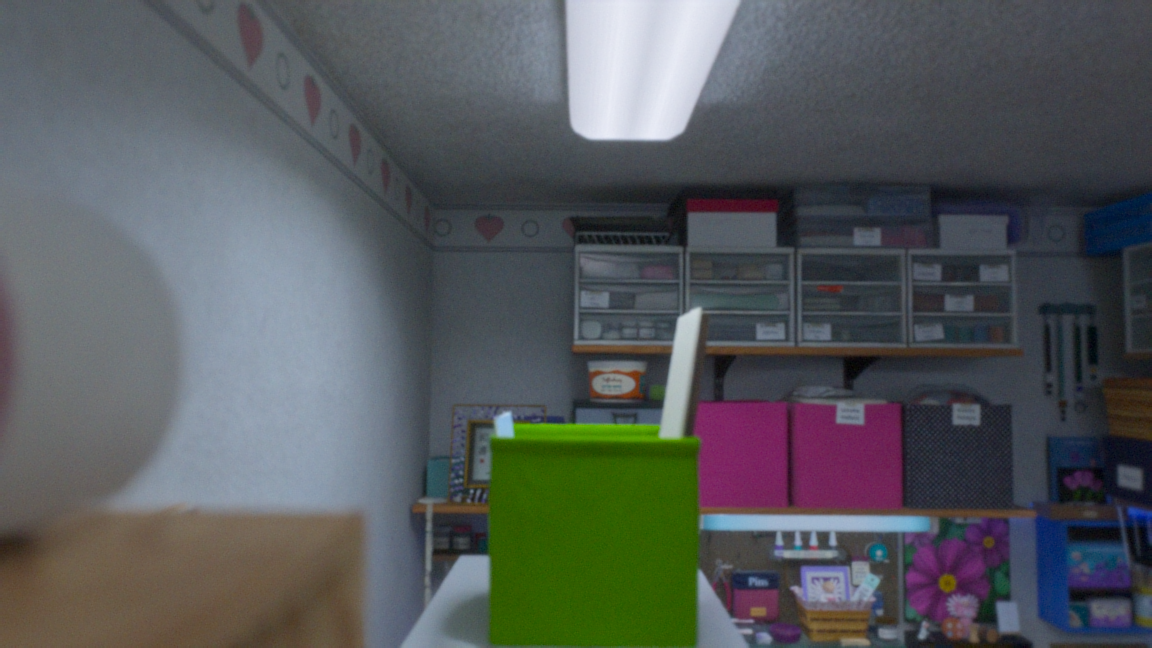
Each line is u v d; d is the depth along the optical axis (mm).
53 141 668
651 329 2154
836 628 2195
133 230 790
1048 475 2392
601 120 1422
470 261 2427
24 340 265
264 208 1118
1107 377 2256
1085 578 2253
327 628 415
